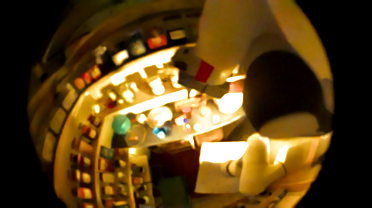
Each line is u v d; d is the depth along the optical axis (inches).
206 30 3.34
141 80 27.96
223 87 7.79
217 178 16.40
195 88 9.29
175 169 46.71
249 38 2.60
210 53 4.36
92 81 14.93
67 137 9.74
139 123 34.64
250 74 2.36
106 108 23.43
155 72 27.21
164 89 23.55
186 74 7.98
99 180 13.83
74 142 9.00
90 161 10.74
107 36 13.74
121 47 15.73
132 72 25.00
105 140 27.02
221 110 30.33
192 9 14.07
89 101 23.49
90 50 13.85
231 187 13.42
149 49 19.06
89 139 14.76
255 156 7.53
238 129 41.90
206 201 27.08
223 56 4.13
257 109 2.07
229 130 45.40
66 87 11.99
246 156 8.94
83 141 12.64
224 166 16.83
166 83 25.38
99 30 7.48
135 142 28.84
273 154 16.39
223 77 5.66
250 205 8.62
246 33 2.38
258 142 8.47
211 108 33.11
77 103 11.32
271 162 16.45
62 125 6.34
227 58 4.17
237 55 3.89
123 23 11.67
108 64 17.21
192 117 32.14
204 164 19.96
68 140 9.76
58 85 8.19
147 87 26.16
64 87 11.06
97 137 16.33
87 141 13.83
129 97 21.76
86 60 15.63
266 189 10.55
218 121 28.85
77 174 4.99
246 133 34.65
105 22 6.64
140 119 31.03
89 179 7.23
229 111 29.40
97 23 6.88
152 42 13.86
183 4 10.53
